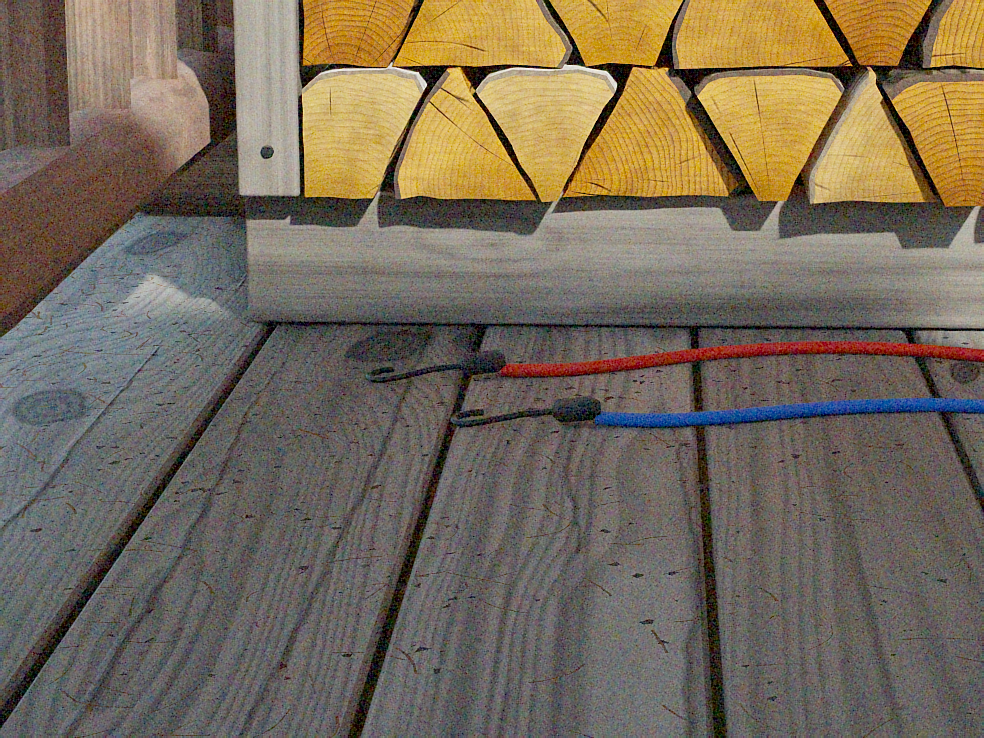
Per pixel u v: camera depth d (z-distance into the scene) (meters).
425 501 1.279
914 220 1.610
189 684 1.004
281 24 1.583
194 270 1.840
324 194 1.602
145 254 1.902
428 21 1.581
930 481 1.285
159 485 1.300
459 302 1.643
